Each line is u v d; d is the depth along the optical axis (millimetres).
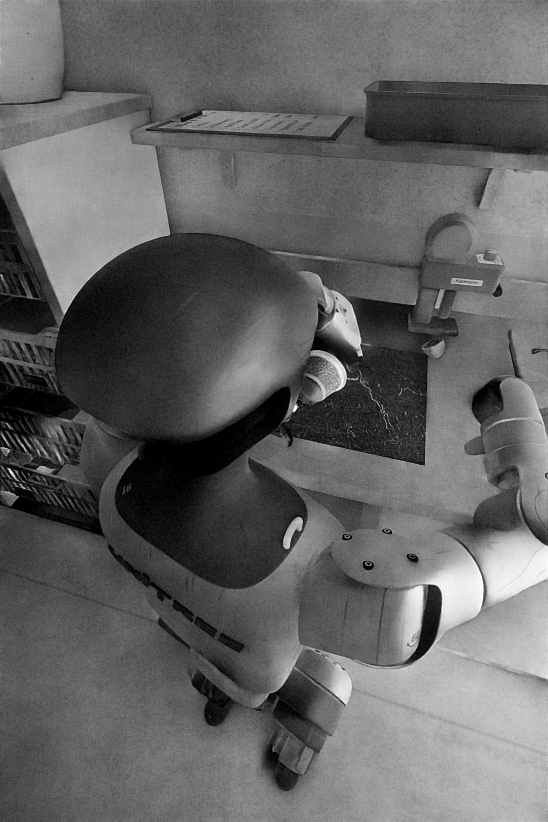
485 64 685
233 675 413
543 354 762
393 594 259
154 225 980
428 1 655
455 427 687
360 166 838
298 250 996
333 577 272
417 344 867
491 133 579
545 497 356
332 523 312
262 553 277
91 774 1034
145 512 294
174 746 1074
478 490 593
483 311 948
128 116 817
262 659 304
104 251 827
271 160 878
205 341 168
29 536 1519
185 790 1012
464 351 848
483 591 297
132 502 305
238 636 285
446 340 878
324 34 718
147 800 999
